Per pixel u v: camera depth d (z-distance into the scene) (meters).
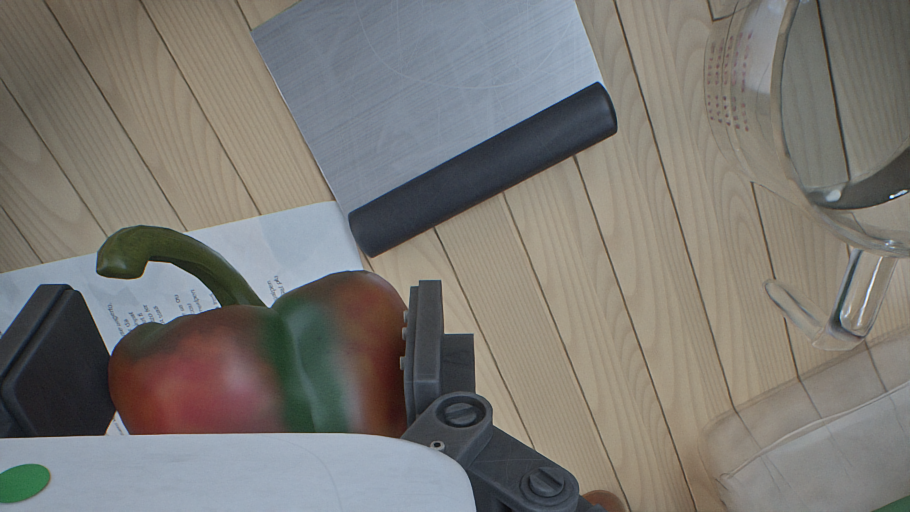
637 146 0.396
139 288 0.429
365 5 0.360
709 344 0.452
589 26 0.369
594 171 0.402
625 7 0.365
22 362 0.143
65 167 0.397
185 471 0.104
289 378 0.164
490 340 0.449
